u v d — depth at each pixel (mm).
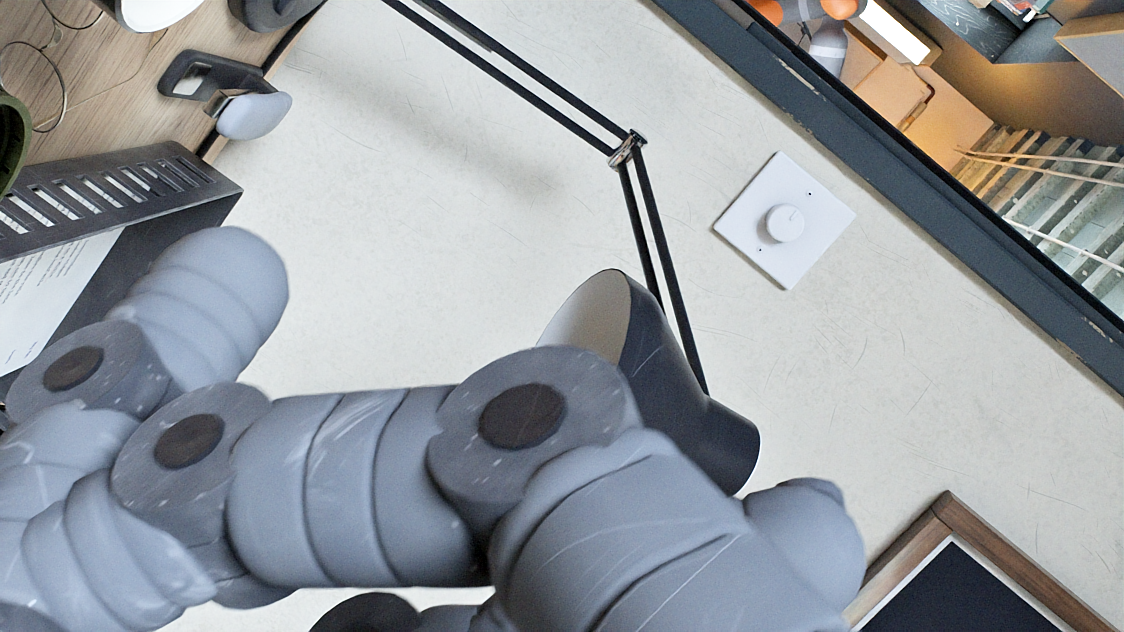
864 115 883
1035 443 929
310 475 92
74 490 101
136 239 849
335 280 969
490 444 87
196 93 774
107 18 612
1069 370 911
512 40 902
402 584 95
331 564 93
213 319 124
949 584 954
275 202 958
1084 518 939
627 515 77
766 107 891
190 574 98
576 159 919
